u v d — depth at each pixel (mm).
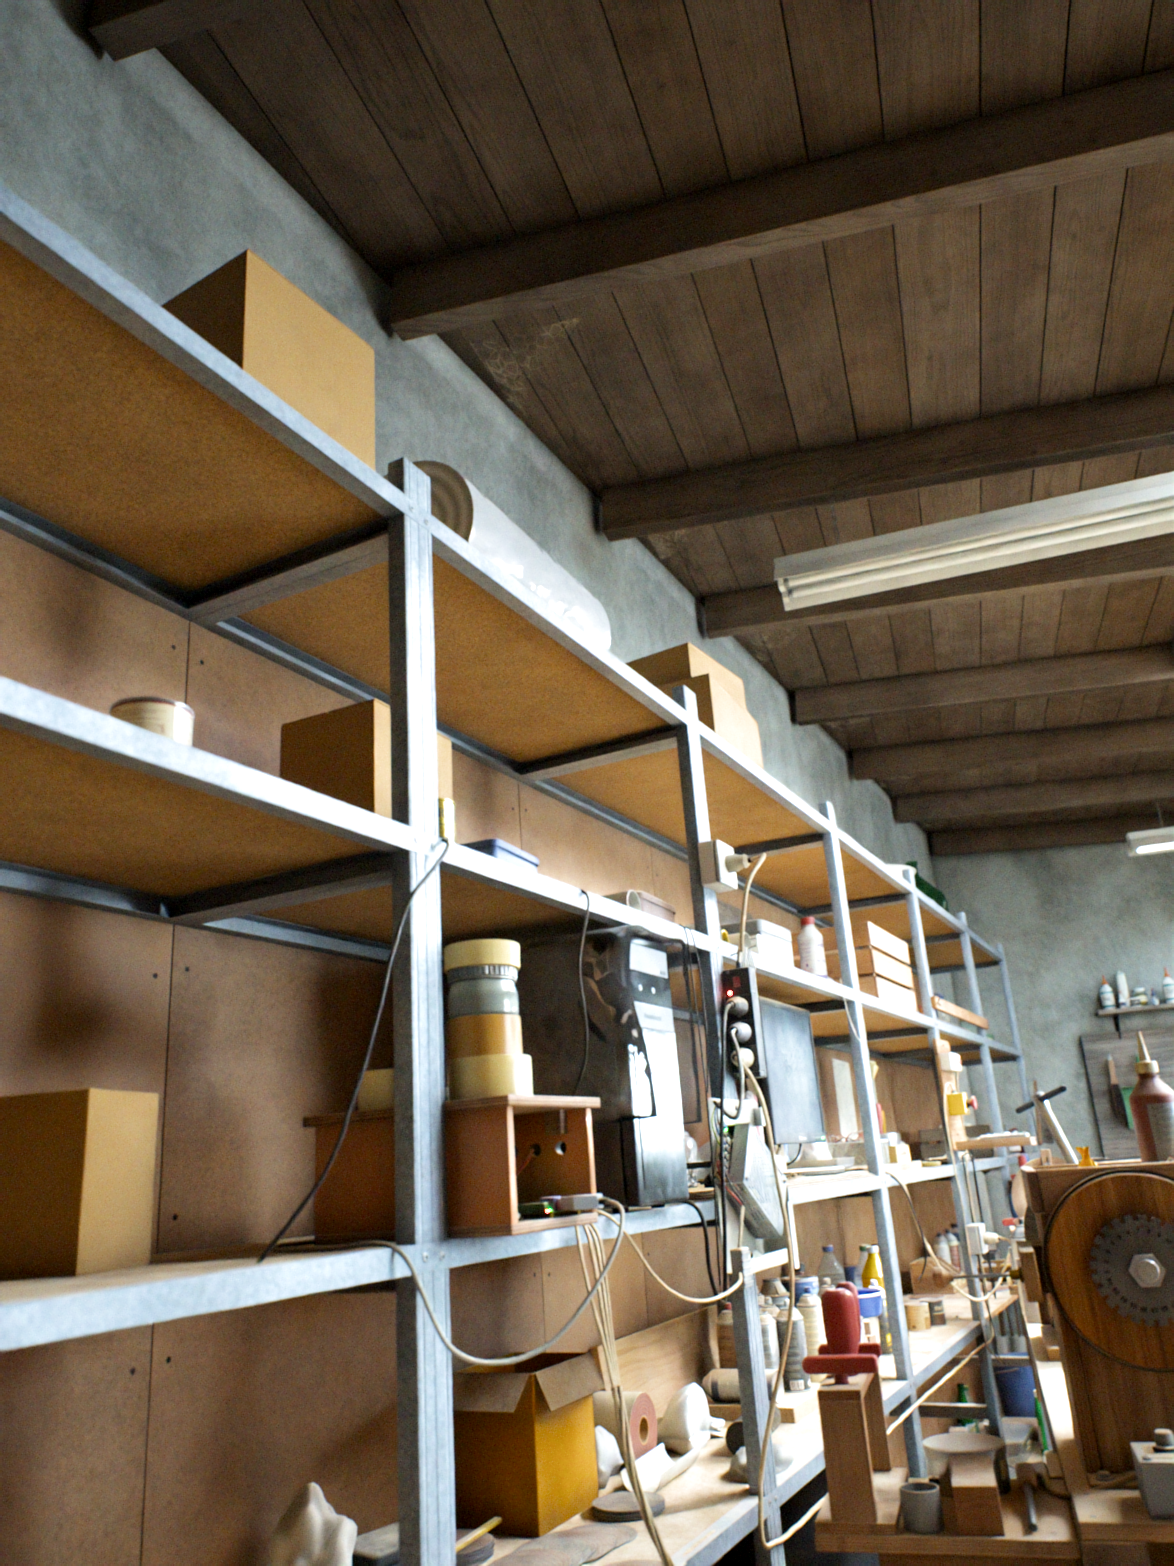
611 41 1935
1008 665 4451
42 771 1048
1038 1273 1445
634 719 2254
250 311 1446
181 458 1362
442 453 2540
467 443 2656
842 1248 3770
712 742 2383
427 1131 1260
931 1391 2795
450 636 1856
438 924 1362
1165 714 5000
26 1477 1208
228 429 1316
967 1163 3732
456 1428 1819
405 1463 1145
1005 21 1904
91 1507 1265
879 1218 2798
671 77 2001
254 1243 1518
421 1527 1121
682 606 3775
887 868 3639
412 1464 1141
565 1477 1808
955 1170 3562
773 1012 2697
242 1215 1542
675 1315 2608
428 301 2379
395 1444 1712
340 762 1607
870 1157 2845
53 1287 956
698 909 2161
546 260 2309
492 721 2215
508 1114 1276
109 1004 1423
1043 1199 1507
